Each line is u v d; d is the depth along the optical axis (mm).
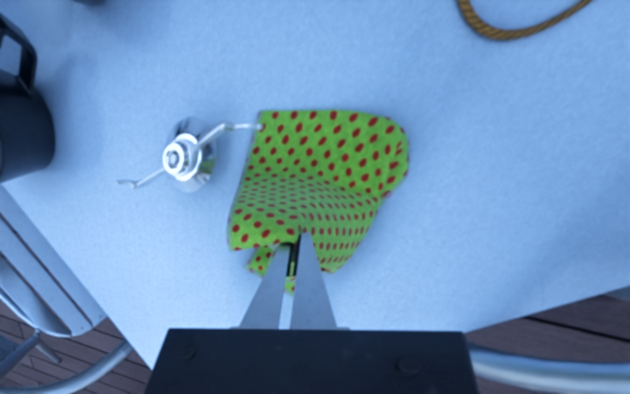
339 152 209
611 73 151
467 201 201
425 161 197
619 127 160
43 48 240
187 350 116
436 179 200
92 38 223
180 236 298
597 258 195
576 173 176
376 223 229
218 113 223
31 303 665
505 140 178
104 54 227
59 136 281
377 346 91
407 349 87
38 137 260
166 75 221
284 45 188
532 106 167
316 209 182
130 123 250
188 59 210
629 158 165
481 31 156
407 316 264
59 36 231
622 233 184
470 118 178
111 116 253
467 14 154
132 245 327
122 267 352
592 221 185
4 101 220
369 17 169
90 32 222
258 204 183
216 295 326
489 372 239
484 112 174
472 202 201
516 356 227
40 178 318
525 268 212
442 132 186
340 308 282
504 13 152
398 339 90
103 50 226
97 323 709
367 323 281
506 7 150
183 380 111
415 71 175
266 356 103
